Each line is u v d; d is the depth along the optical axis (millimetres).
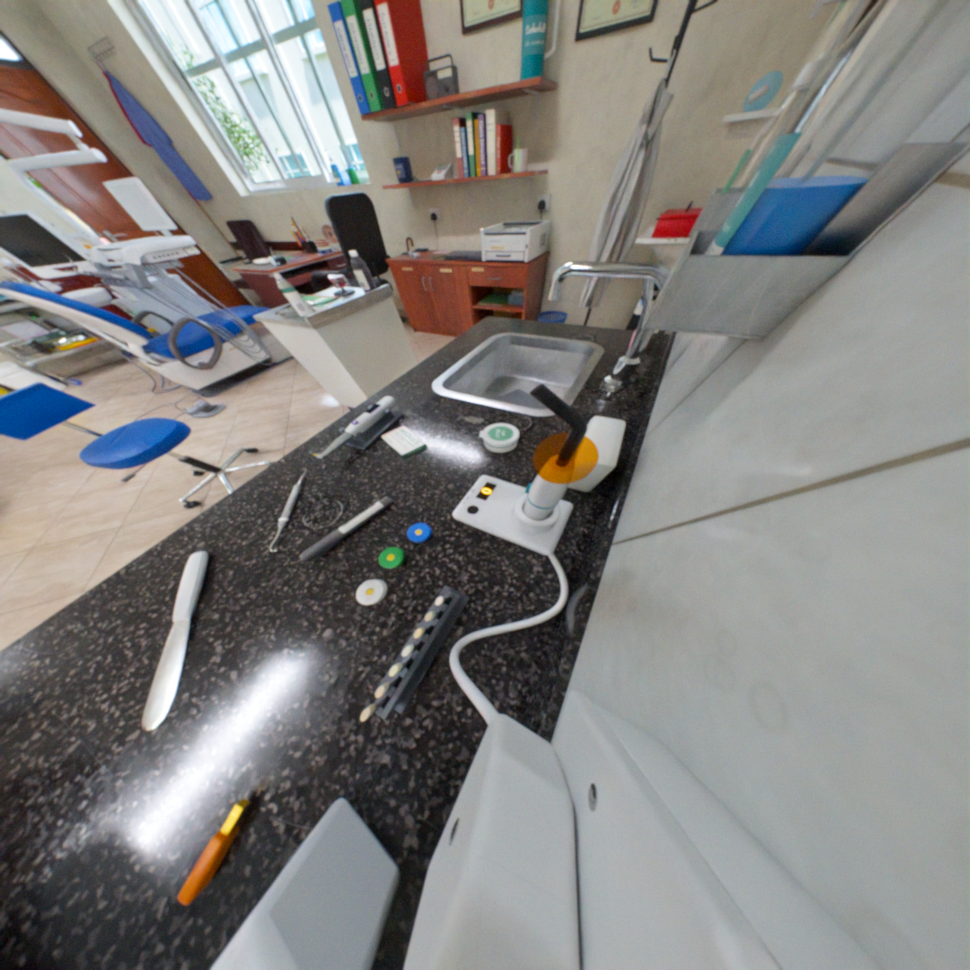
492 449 400
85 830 185
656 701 102
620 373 479
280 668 241
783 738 62
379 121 1554
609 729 77
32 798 197
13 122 1207
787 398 120
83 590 1099
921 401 70
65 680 246
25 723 227
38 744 217
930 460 62
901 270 97
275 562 310
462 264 1865
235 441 1699
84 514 1374
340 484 384
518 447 411
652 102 1052
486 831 56
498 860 52
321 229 2385
